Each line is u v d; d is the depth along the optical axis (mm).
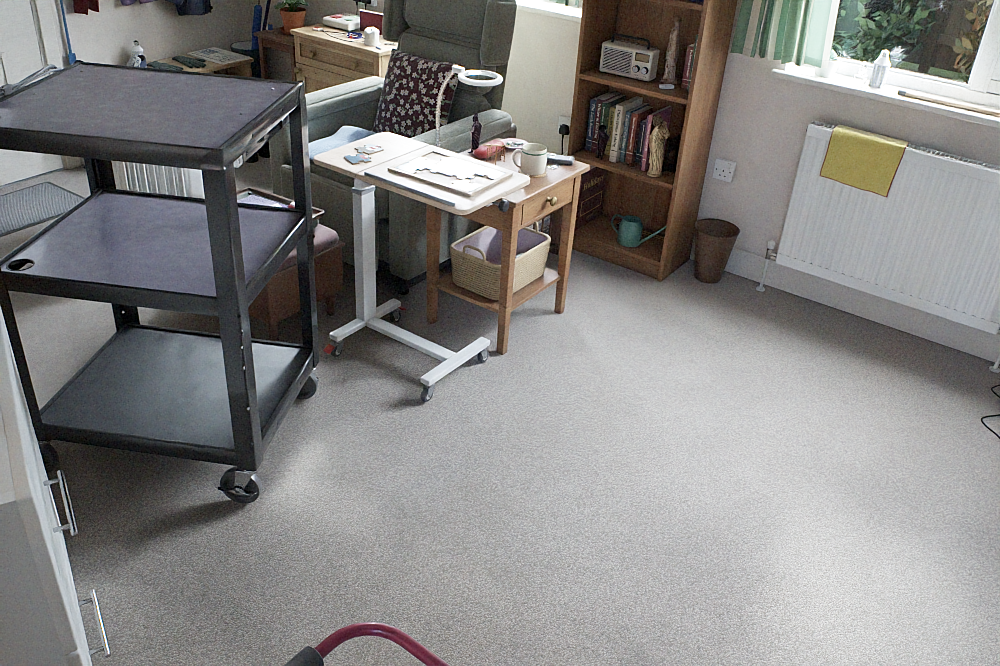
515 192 2961
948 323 3442
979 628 2261
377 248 3426
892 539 2528
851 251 3481
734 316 3589
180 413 2524
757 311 3636
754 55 3374
